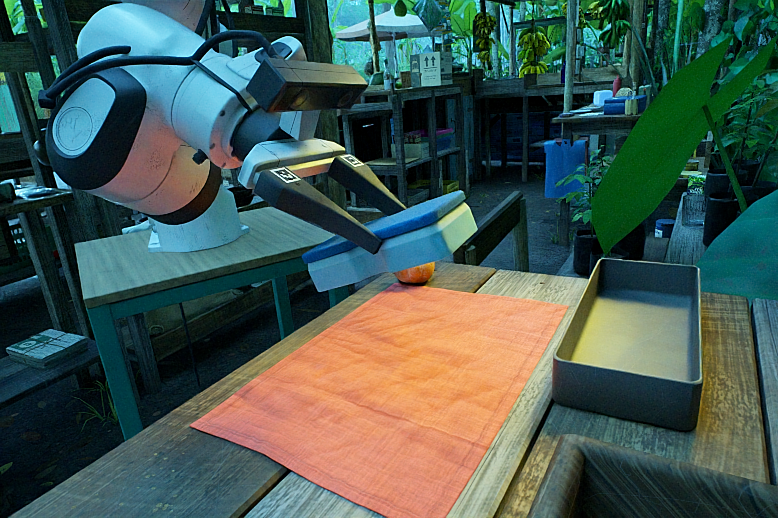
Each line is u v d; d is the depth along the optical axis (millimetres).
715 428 404
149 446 436
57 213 1938
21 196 1602
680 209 1708
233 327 2505
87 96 441
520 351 534
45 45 1517
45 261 1898
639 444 394
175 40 454
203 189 557
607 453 246
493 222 1010
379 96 3904
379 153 5120
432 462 390
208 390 512
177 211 550
